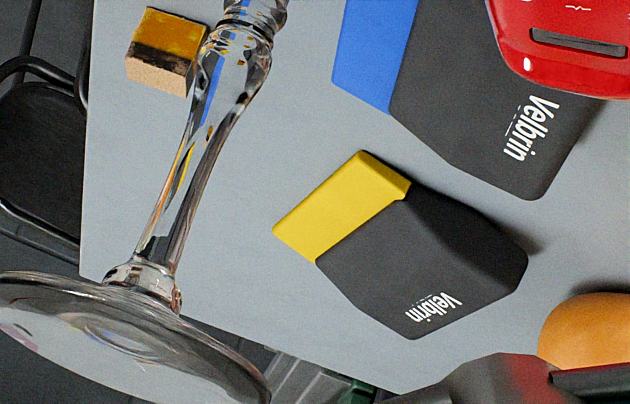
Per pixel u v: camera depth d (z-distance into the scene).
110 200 0.777
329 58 0.551
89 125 0.690
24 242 3.197
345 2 0.509
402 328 0.715
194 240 0.791
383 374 0.908
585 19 0.194
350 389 1.141
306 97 0.587
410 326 0.708
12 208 2.133
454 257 0.620
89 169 0.744
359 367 0.911
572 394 0.070
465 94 0.487
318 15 0.523
